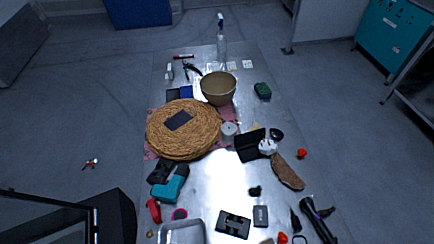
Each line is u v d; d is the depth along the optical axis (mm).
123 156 1893
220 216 720
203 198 783
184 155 867
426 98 1979
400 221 1513
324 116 2152
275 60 2785
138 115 2207
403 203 1591
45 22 3432
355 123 2086
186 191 801
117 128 2101
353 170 1767
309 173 839
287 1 3453
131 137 2027
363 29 2606
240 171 850
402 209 1564
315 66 2688
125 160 1867
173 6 3670
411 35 2054
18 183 1750
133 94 2415
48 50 3045
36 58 2918
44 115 2232
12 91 2485
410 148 1894
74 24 3553
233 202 772
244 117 1032
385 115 2146
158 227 722
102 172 1796
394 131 2016
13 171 1821
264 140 882
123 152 1920
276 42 3070
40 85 2548
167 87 1184
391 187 1670
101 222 1239
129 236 1279
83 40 3214
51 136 2052
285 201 770
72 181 1749
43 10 3402
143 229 718
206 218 738
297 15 2522
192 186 813
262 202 770
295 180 805
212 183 820
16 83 2578
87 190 1697
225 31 3304
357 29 2701
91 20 3611
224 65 1304
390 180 1707
